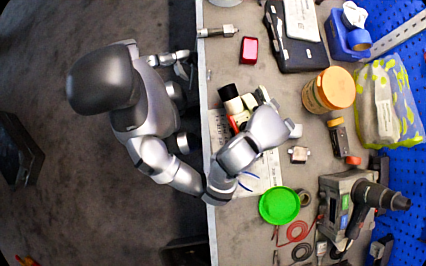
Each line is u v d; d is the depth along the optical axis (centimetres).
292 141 71.3
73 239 153.9
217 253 69.0
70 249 153.1
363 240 69.3
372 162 71.1
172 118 64.7
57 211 155.1
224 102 62.3
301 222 69.8
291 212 66.6
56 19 165.5
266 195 69.5
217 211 69.8
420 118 45.2
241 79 72.2
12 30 165.5
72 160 158.0
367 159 71.1
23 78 161.7
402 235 48.8
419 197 43.9
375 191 45.8
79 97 29.1
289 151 69.4
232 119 61.2
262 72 72.4
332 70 55.0
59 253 152.4
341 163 71.0
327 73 54.9
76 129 159.5
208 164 70.6
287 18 65.7
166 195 157.6
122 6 165.8
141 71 49.1
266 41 73.1
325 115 71.9
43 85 161.4
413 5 35.4
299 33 65.0
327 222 62.9
